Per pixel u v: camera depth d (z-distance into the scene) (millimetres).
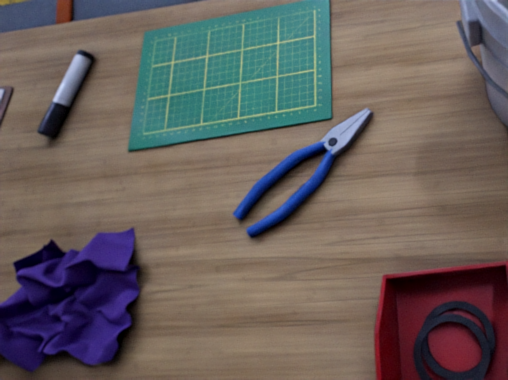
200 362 433
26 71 594
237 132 505
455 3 514
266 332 431
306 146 488
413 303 413
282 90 513
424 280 418
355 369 407
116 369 445
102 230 498
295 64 521
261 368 421
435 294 412
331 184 469
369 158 471
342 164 474
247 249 462
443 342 398
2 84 593
